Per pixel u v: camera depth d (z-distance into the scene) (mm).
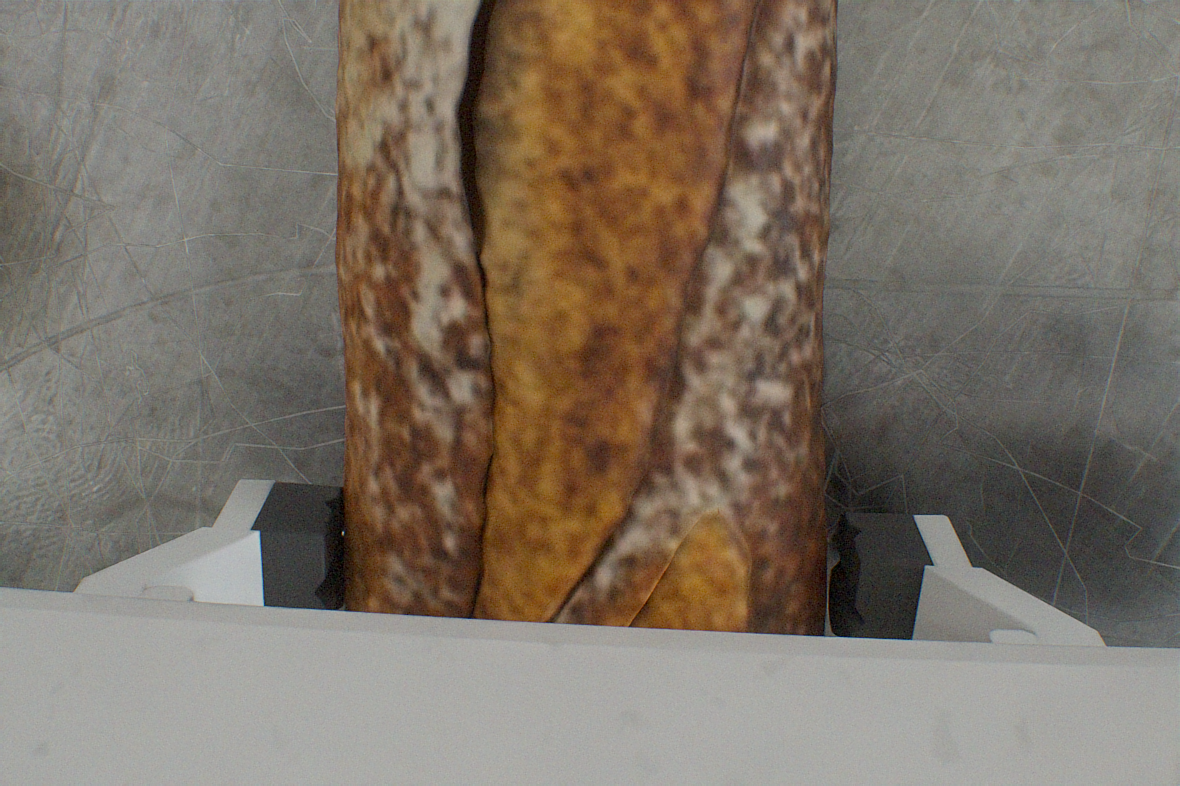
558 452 160
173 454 218
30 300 216
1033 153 190
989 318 195
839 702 129
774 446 168
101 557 223
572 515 161
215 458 217
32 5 207
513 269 157
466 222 158
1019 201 191
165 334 214
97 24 206
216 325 212
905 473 201
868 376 199
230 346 213
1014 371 196
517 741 121
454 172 157
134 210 211
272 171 206
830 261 197
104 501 221
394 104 162
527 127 154
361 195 169
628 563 163
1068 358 194
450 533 168
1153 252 190
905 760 121
